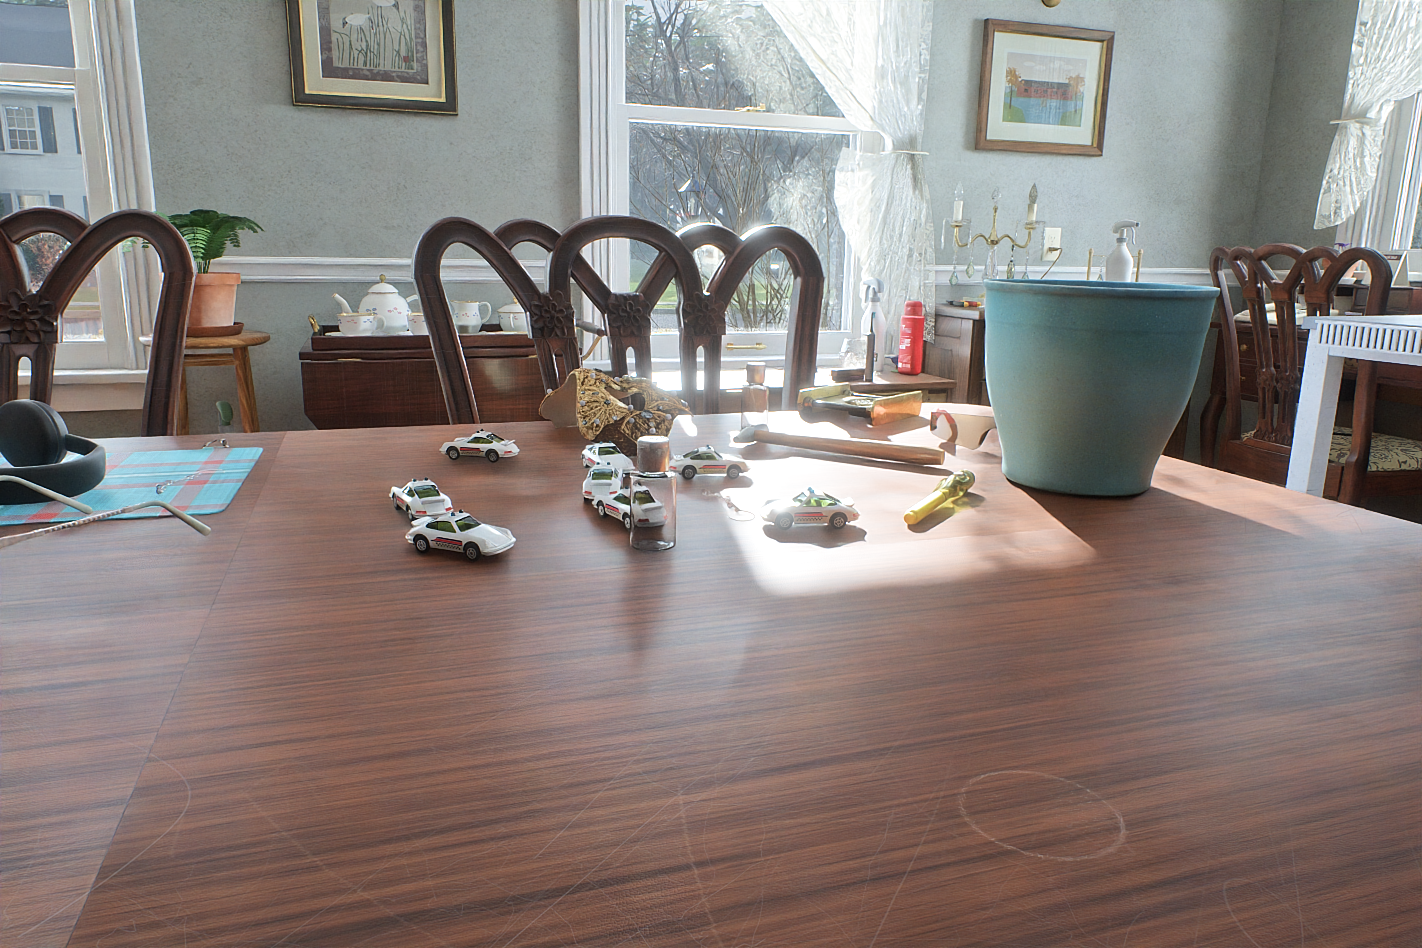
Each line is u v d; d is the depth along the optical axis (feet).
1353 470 8.379
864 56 9.534
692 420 3.626
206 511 2.283
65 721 1.291
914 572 1.950
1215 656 1.565
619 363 4.042
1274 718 1.358
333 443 3.100
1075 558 2.058
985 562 2.021
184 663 1.474
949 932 0.919
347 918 0.924
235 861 1.006
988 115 10.493
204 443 3.066
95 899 0.945
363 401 7.509
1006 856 1.037
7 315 3.356
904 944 0.902
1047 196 11.032
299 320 8.805
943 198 10.617
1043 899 0.969
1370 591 1.885
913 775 1.194
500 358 7.779
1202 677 1.486
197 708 1.333
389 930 0.909
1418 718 1.365
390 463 2.833
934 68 10.259
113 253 8.269
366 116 8.625
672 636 1.608
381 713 1.328
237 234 8.498
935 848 1.048
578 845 1.043
